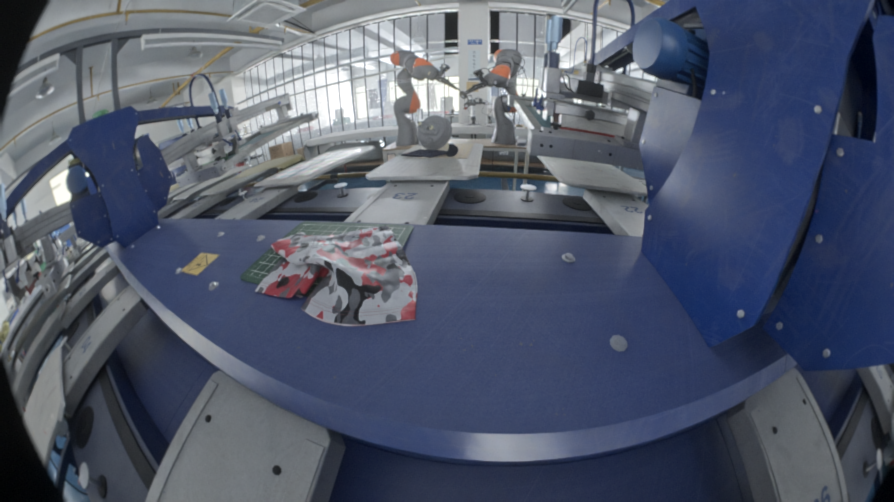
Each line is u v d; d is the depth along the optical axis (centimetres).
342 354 21.2
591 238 42.3
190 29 40.1
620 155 64.0
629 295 28.6
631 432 13.9
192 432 9.7
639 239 42.0
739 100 14.7
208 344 17.8
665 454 20.2
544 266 35.1
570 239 41.9
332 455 15.5
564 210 78.8
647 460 20.6
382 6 328.2
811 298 7.0
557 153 67.3
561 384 18.8
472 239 41.8
